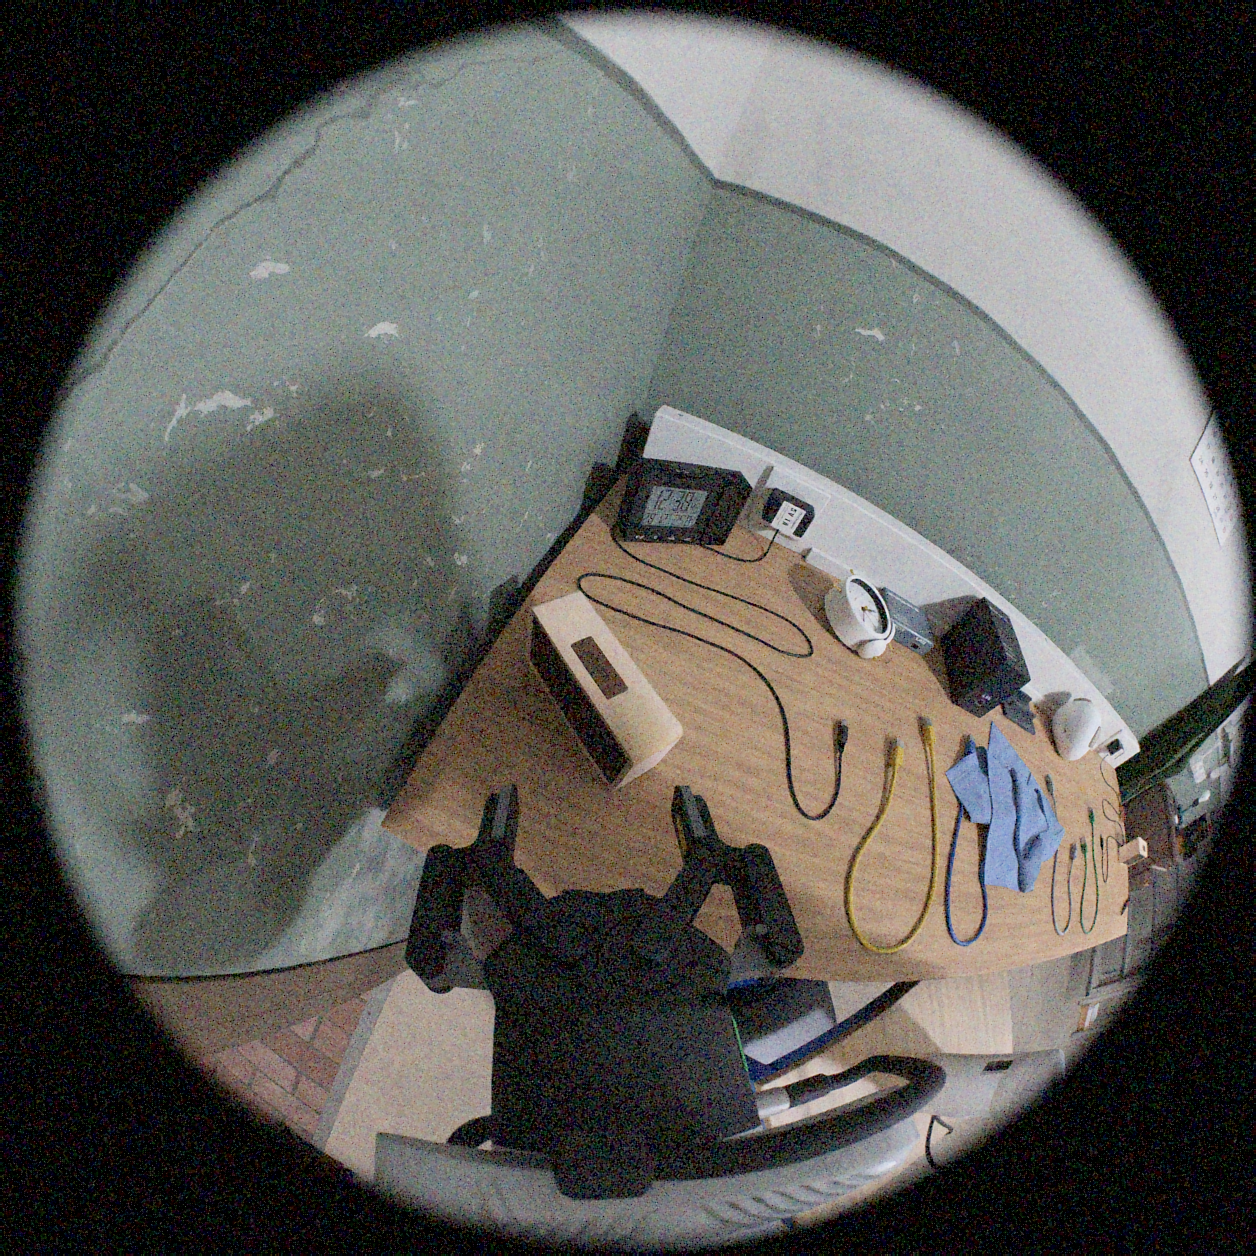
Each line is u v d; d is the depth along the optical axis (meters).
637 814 0.290
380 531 0.172
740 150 0.229
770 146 0.211
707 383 0.506
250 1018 0.085
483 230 0.112
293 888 0.161
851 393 0.439
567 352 0.262
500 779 0.281
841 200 0.243
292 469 0.103
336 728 0.188
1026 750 0.441
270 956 0.128
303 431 0.100
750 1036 0.500
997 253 0.187
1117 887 0.278
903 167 0.162
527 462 0.300
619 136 0.117
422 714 0.301
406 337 0.121
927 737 0.394
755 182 0.263
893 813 0.332
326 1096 0.266
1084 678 0.458
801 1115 0.170
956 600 0.486
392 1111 0.320
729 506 0.449
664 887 0.259
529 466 0.307
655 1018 0.069
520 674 0.337
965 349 0.316
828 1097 0.184
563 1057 0.057
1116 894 0.267
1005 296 0.226
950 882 0.285
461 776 0.274
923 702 0.437
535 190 0.115
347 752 0.205
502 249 0.132
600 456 0.486
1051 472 0.351
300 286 0.062
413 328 0.121
